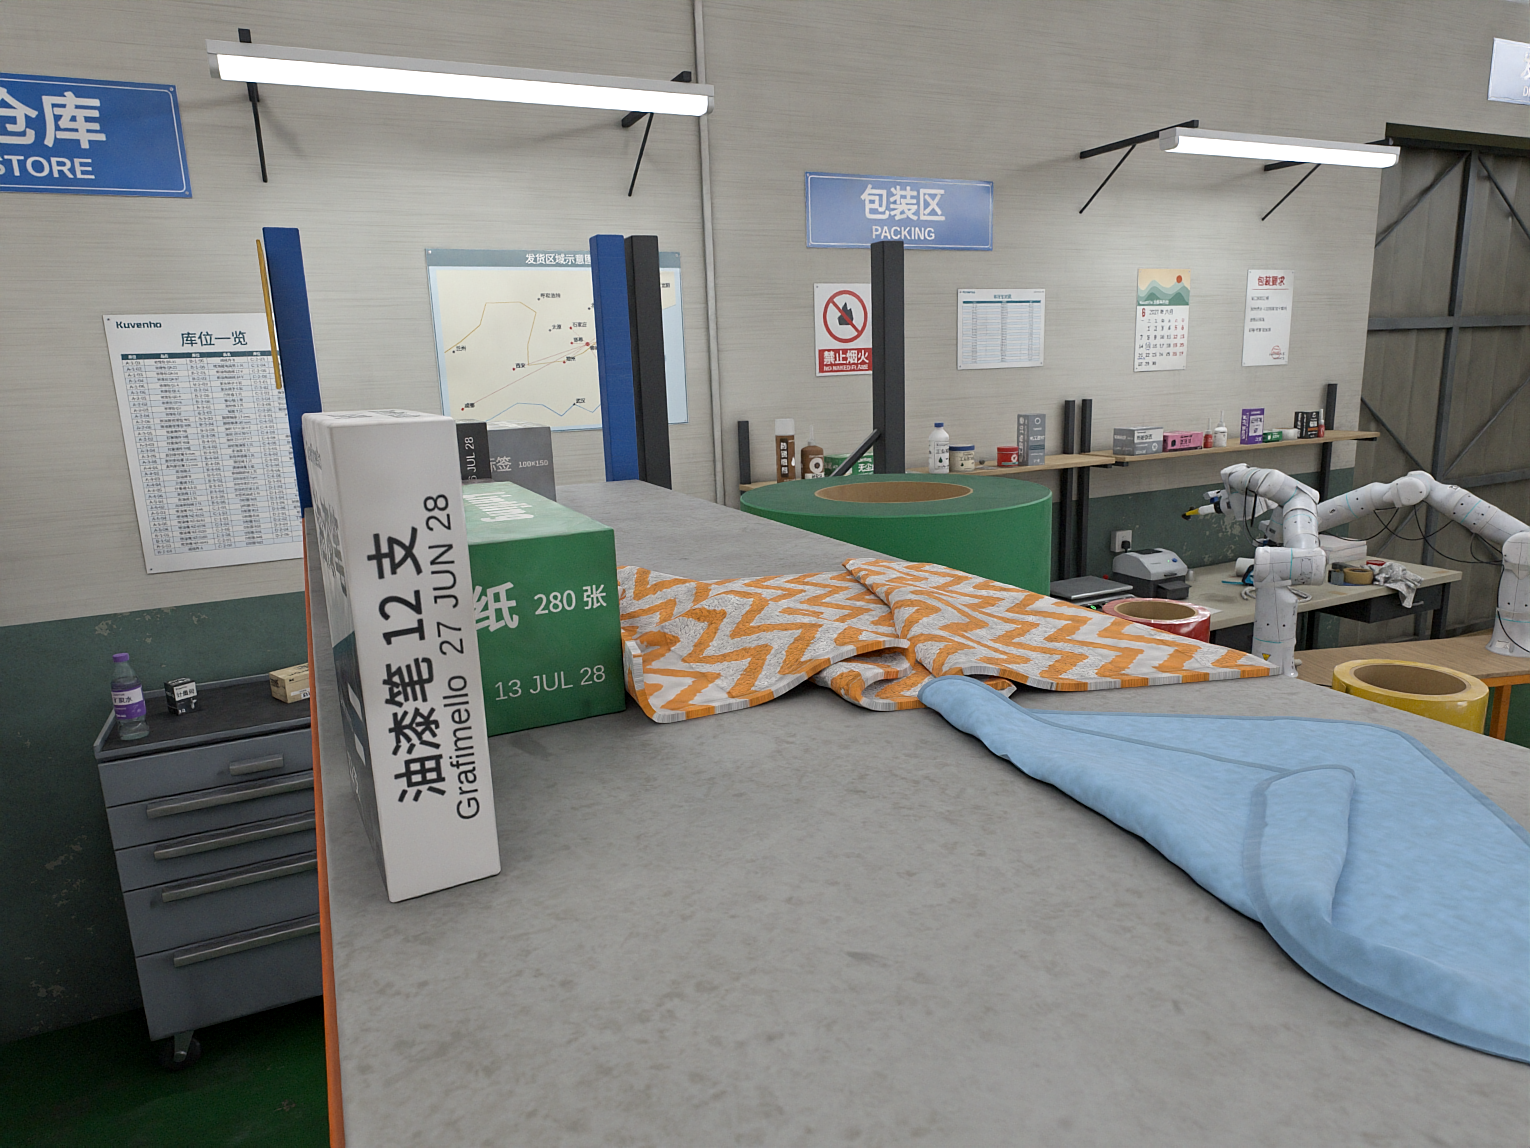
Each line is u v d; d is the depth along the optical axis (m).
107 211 2.547
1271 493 3.426
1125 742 0.408
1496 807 0.343
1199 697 0.463
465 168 2.895
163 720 2.568
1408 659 3.360
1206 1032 0.238
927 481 1.362
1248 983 0.255
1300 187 4.375
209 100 2.598
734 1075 0.229
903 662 0.503
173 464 2.706
